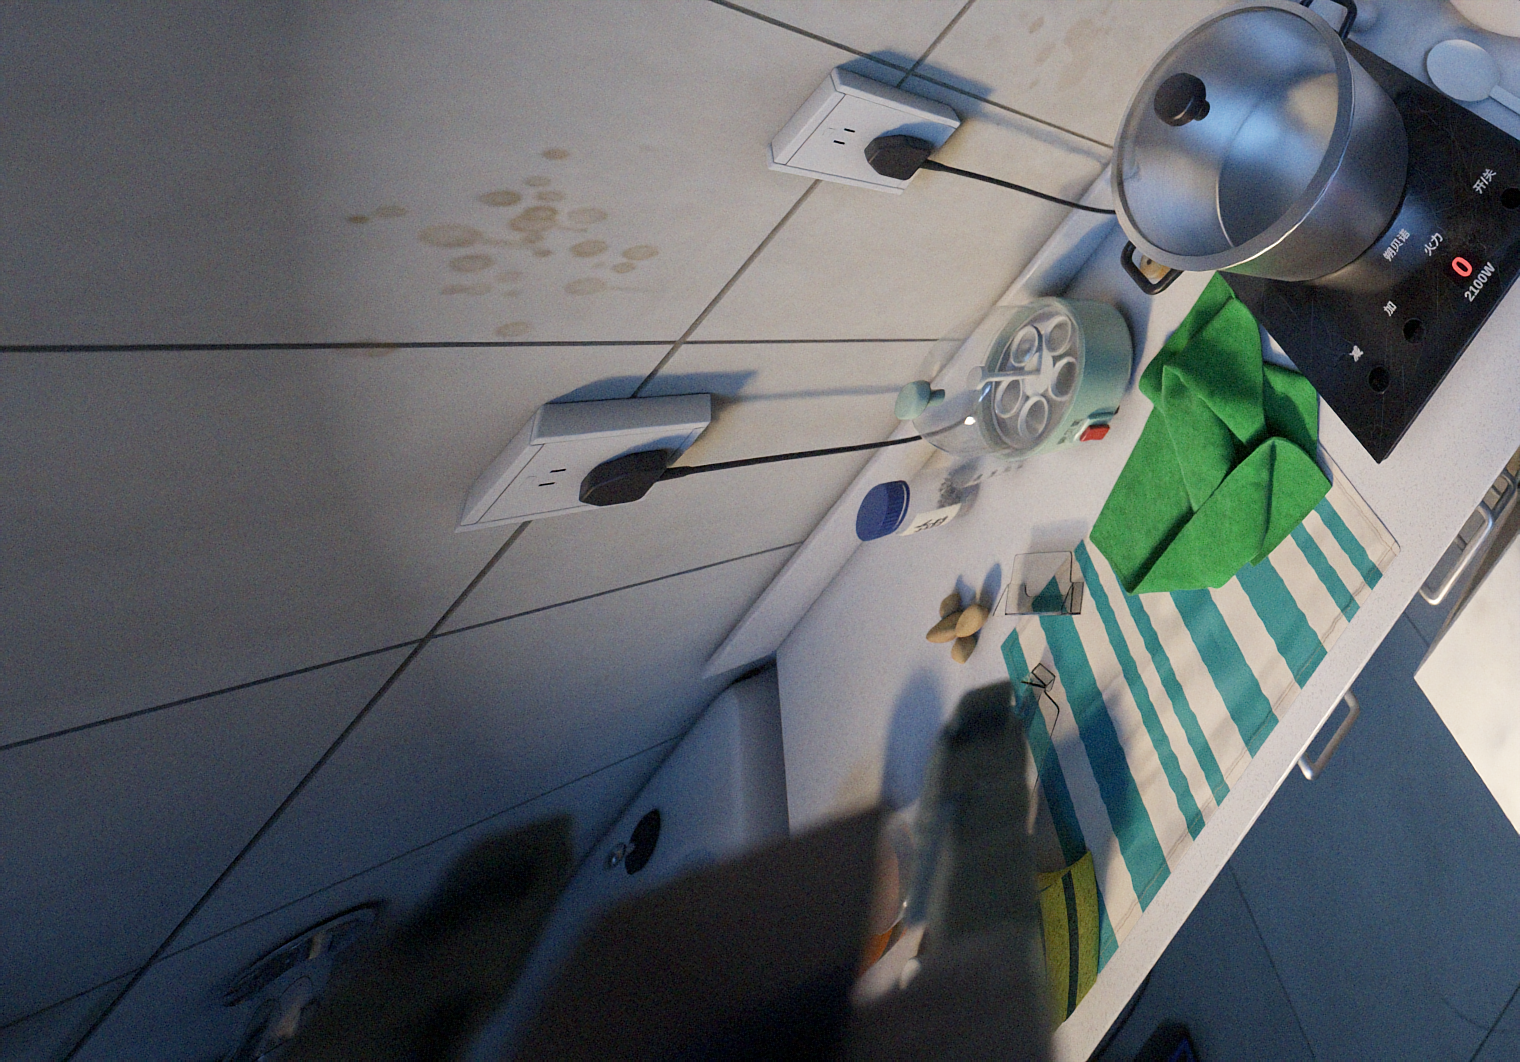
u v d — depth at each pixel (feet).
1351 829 3.190
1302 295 1.556
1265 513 1.497
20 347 0.837
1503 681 1.456
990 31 1.581
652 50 1.138
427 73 0.964
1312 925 3.097
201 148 0.855
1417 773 3.168
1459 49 1.842
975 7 1.523
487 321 1.163
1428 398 1.331
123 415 0.921
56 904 1.142
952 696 1.716
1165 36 2.013
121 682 1.058
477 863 0.341
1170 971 3.271
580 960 0.208
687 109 1.218
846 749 1.795
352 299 1.027
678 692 1.935
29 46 0.738
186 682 1.116
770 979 0.202
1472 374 1.471
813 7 1.283
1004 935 0.282
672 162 1.244
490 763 1.609
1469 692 1.475
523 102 1.054
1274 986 3.063
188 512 1.015
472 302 1.135
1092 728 1.509
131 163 0.824
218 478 1.020
